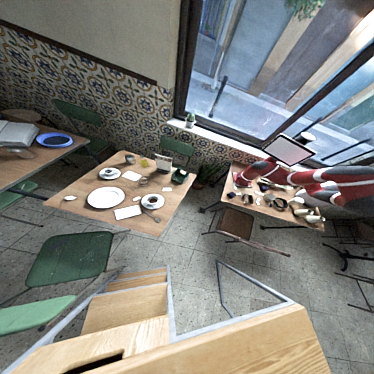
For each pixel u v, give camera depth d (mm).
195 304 1100
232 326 426
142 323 463
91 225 1215
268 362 386
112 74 827
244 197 1042
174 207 822
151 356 341
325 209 1909
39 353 366
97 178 790
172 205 826
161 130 1192
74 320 878
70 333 844
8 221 1069
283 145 691
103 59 759
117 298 694
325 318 1321
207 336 393
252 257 1472
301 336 445
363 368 1172
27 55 843
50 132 882
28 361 344
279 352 406
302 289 1423
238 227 1161
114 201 734
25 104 1308
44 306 472
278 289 1354
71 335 840
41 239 1063
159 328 433
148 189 843
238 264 1385
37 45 774
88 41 696
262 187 1120
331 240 1965
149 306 711
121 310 674
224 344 382
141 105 992
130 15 572
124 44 671
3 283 883
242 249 1493
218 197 1830
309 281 1498
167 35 602
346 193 417
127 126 1251
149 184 867
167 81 788
